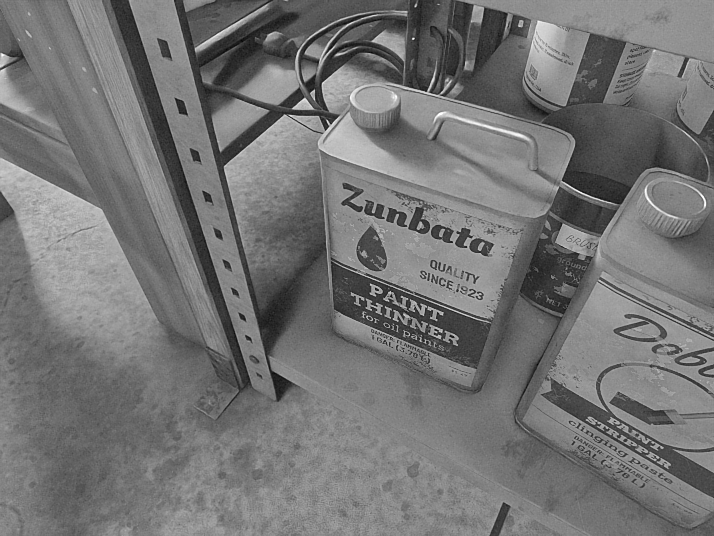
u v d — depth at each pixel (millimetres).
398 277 444
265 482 568
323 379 534
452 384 524
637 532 443
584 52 737
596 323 357
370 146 389
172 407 623
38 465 580
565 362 403
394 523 541
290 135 957
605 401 401
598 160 602
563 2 184
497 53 942
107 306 716
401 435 509
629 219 340
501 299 409
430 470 575
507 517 545
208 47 625
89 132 447
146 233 525
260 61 659
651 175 368
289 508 551
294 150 929
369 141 393
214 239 433
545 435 480
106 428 607
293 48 656
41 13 367
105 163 470
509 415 509
